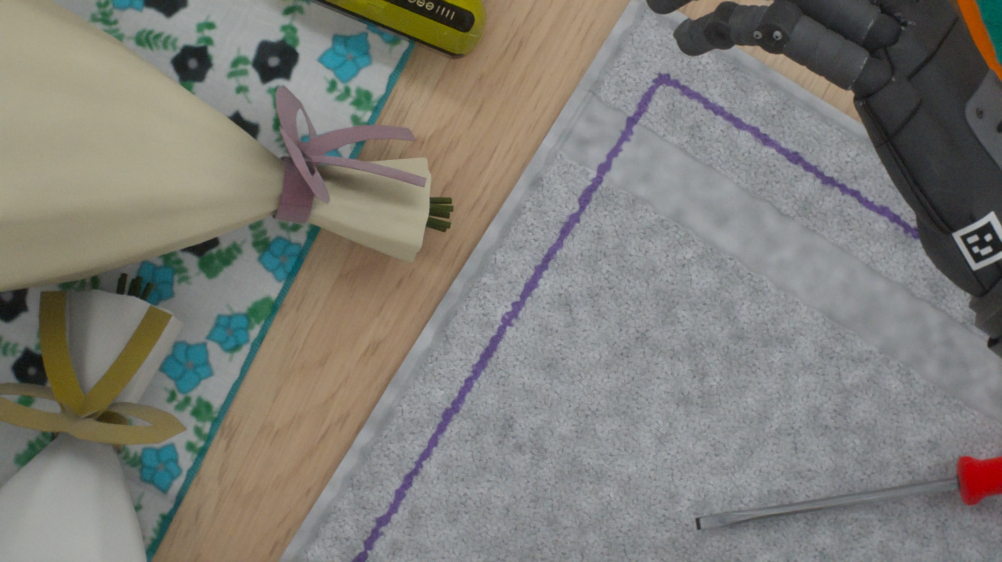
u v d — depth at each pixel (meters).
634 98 1.106
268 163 1.048
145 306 1.057
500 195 1.105
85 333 1.056
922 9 0.708
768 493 1.081
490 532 1.080
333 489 1.084
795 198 1.099
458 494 1.083
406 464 1.085
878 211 1.098
